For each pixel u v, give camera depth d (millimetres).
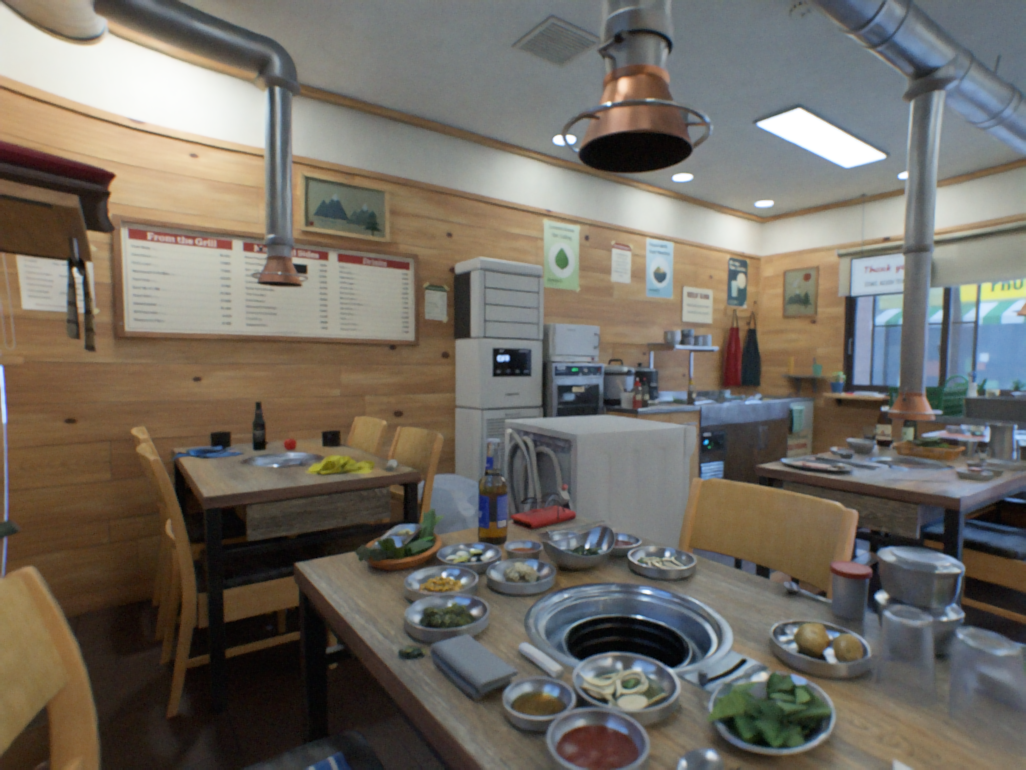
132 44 2598
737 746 630
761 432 4637
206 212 2780
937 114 2351
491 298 3442
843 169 4209
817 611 982
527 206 3931
